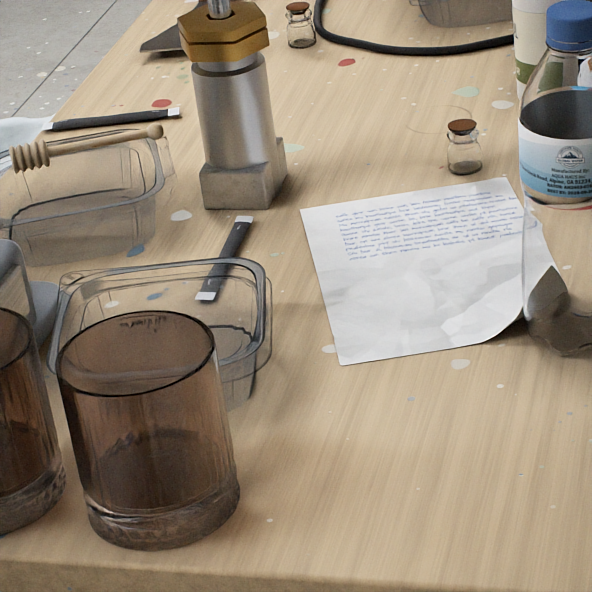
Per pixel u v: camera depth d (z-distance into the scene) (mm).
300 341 1021
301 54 1425
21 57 4032
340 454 914
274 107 1334
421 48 1388
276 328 1037
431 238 1112
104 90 1406
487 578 811
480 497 866
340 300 1056
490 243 1098
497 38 1387
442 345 997
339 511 870
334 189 1195
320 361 998
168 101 1370
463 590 808
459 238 1109
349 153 1244
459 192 1166
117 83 1417
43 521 892
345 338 1016
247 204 1179
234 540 859
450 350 992
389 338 1011
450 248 1098
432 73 1356
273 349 1016
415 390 960
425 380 967
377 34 1444
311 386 976
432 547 836
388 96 1327
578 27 872
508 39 1388
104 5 4286
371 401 955
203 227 1167
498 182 1173
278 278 1092
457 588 808
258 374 994
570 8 883
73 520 890
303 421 946
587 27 873
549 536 833
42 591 876
